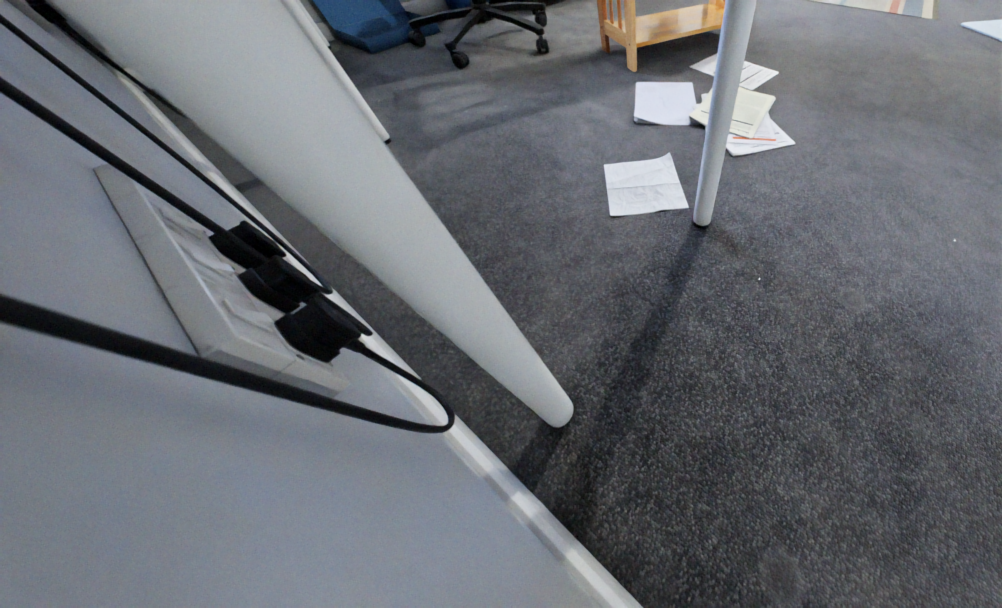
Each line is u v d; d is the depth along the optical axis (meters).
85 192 0.225
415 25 1.333
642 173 0.819
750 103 1.049
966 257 0.651
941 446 0.437
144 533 0.087
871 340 0.534
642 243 0.668
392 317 0.554
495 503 0.315
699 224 0.686
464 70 1.224
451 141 0.909
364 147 0.121
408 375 0.319
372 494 0.179
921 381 0.492
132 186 0.253
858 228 0.701
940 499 0.400
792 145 0.910
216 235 0.277
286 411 0.184
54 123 0.198
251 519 0.113
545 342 0.527
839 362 0.510
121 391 0.118
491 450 0.429
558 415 0.403
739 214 0.727
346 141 0.115
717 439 0.440
